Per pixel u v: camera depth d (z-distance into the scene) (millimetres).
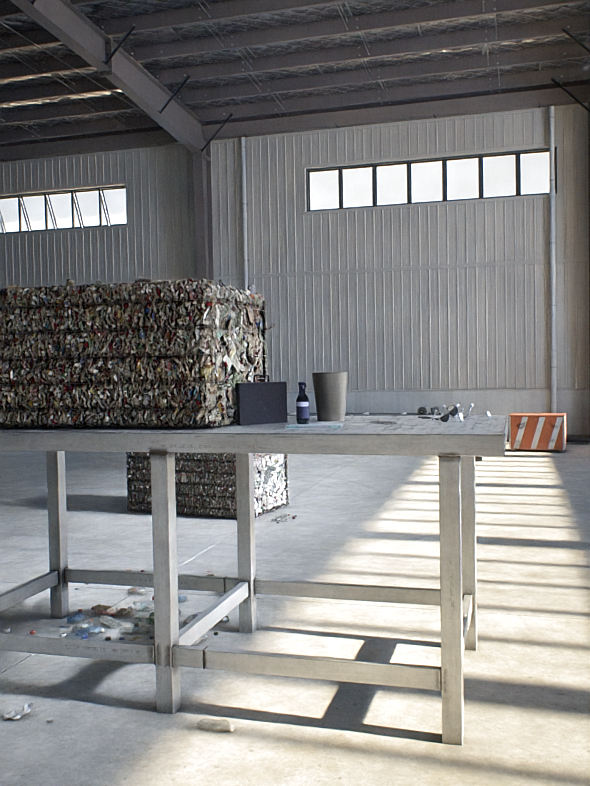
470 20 15500
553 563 7196
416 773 3544
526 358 18727
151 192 21166
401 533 8596
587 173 18224
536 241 18580
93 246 21687
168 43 16415
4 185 22368
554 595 6209
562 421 15936
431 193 19380
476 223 18927
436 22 15590
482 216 18889
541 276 18578
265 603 6138
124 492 11830
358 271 19719
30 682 4663
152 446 4171
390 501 10625
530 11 15187
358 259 19726
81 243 21782
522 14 15300
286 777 3530
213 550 7956
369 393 19761
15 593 5347
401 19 15119
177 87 18731
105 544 8321
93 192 21877
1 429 4606
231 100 19552
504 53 16947
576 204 18314
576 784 3427
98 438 4255
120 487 12341
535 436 16138
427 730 3958
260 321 5195
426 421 4622
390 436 3830
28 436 4371
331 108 19618
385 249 19539
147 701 4366
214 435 4075
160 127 20862
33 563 7554
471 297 19025
